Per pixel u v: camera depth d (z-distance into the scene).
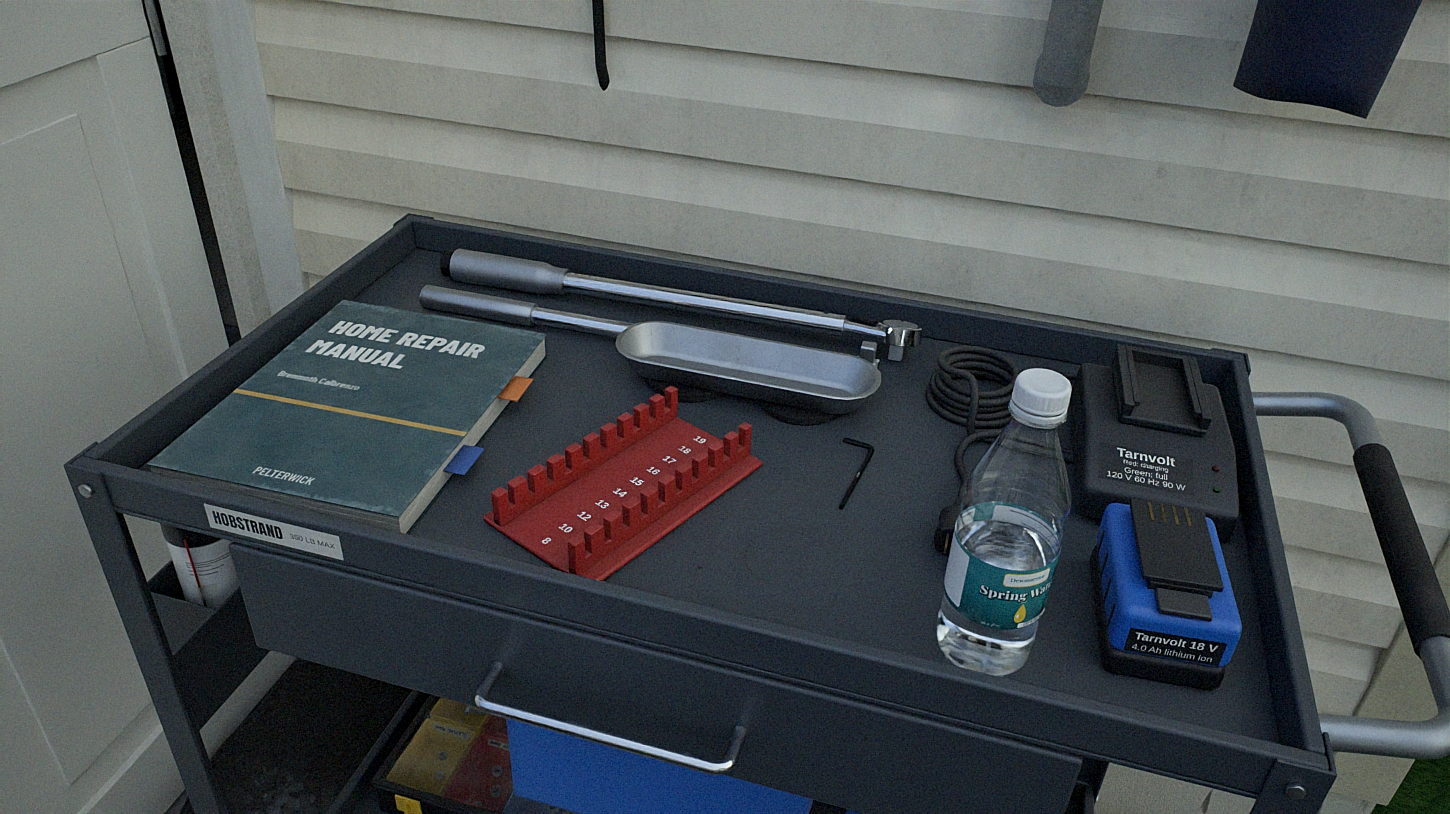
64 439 1.198
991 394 0.930
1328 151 0.962
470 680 0.788
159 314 1.306
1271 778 0.617
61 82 1.114
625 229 1.204
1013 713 0.652
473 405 0.896
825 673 0.681
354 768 1.509
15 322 1.109
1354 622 1.199
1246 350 1.083
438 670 0.793
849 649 0.668
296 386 0.910
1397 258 0.997
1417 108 0.917
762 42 1.049
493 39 1.140
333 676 1.654
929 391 0.970
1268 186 0.985
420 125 1.223
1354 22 0.769
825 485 0.861
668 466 0.865
